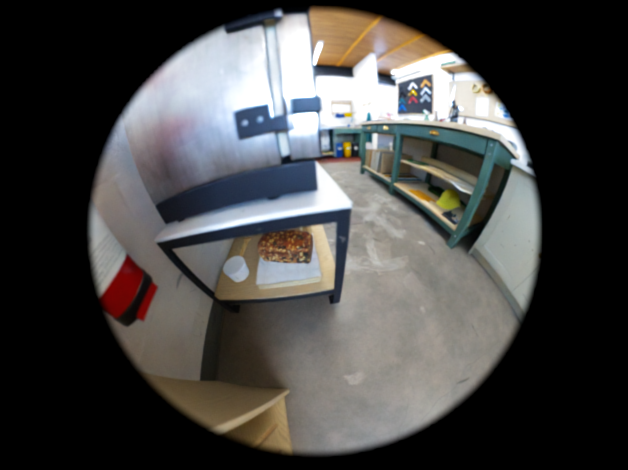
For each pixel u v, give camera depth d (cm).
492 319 30.7
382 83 257.7
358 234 104.1
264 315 61.1
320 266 59.8
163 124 13.9
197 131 18.2
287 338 51.9
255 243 78.5
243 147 23.1
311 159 28.9
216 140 20.7
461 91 48.8
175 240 27.8
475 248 64.7
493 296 40.0
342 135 371.2
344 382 34.8
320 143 25.2
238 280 56.6
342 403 27.4
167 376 13.5
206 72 10.7
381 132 144.9
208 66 10.0
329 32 85.0
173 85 9.4
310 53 12.7
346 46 125.0
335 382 35.2
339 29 75.5
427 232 97.5
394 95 282.1
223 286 55.6
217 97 15.2
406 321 50.8
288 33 8.9
